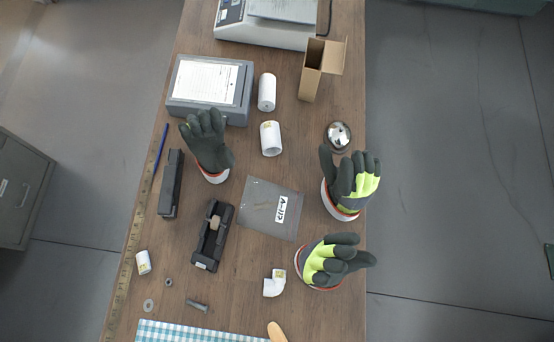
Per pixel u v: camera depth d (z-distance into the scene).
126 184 1.713
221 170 0.691
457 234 1.693
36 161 1.590
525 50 2.139
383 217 1.708
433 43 2.127
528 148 1.886
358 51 0.928
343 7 0.984
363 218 0.760
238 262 0.714
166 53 2.012
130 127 1.828
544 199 1.781
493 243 1.685
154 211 0.746
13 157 1.448
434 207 1.739
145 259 0.685
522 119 1.953
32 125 1.808
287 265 0.716
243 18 0.850
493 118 1.947
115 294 0.681
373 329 1.520
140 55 1.999
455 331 1.532
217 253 0.680
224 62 0.810
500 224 1.721
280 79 0.885
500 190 1.788
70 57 1.973
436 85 2.013
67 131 1.804
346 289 0.704
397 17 2.192
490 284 1.613
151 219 0.739
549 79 2.065
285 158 0.805
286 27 0.843
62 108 1.852
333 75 0.896
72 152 1.762
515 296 1.598
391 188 1.766
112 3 2.132
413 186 1.775
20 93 1.874
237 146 0.810
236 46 0.917
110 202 1.676
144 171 0.778
